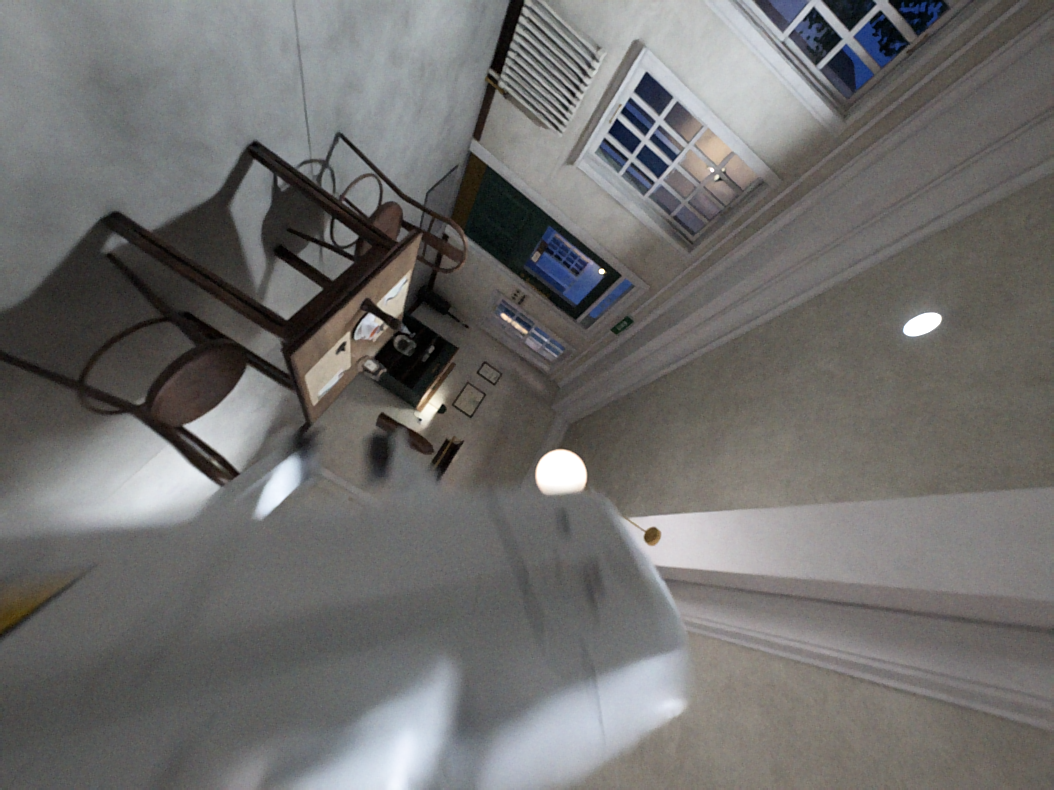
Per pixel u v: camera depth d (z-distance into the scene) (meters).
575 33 2.492
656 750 1.739
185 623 0.076
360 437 4.544
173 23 1.028
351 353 1.725
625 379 4.490
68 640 0.069
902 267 2.165
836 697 1.320
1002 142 1.846
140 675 0.069
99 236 1.192
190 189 1.365
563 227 3.859
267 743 0.057
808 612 1.429
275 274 2.121
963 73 2.025
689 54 2.432
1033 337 1.448
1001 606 0.916
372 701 0.064
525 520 0.125
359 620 0.087
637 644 0.091
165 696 0.068
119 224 1.176
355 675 0.079
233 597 0.082
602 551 0.123
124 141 1.095
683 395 3.381
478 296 5.244
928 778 1.057
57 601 0.073
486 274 4.834
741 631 1.680
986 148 1.891
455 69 2.483
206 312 1.822
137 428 1.893
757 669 1.582
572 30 2.487
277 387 3.069
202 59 1.144
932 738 1.091
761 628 1.604
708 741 1.579
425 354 4.959
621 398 4.559
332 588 0.090
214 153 1.362
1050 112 1.718
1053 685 0.940
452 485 4.818
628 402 4.314
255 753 0.056
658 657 0.090
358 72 1.739
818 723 1.320
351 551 0.099
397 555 0.101
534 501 0.134
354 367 1.913
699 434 2.852
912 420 1.640
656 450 3.227
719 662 1.731
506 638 0.094
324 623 0.083
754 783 1.372
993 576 0.916
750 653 1.642
